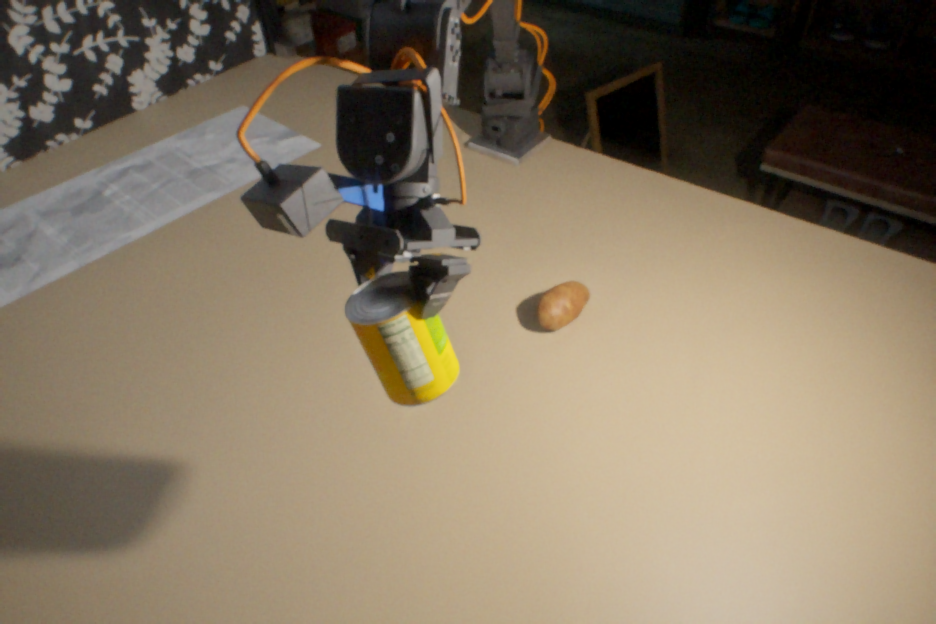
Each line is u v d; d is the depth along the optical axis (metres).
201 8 1.569
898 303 1.010
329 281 1.086
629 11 3.706
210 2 1.581
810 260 1.089
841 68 3.324
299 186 0.480
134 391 0.928
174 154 1.395
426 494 0.797
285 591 0.717
